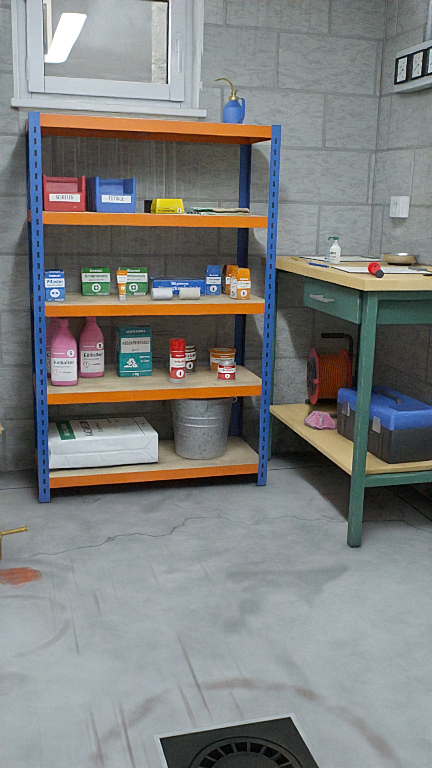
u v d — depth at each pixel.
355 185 3.333
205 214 2.874
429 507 2.933
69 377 2.896
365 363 2.428
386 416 2.604
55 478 2.871
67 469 2.955
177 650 1.956
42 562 2.411
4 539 2.566
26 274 3.045
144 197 3.103
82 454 2.938
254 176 3.205
